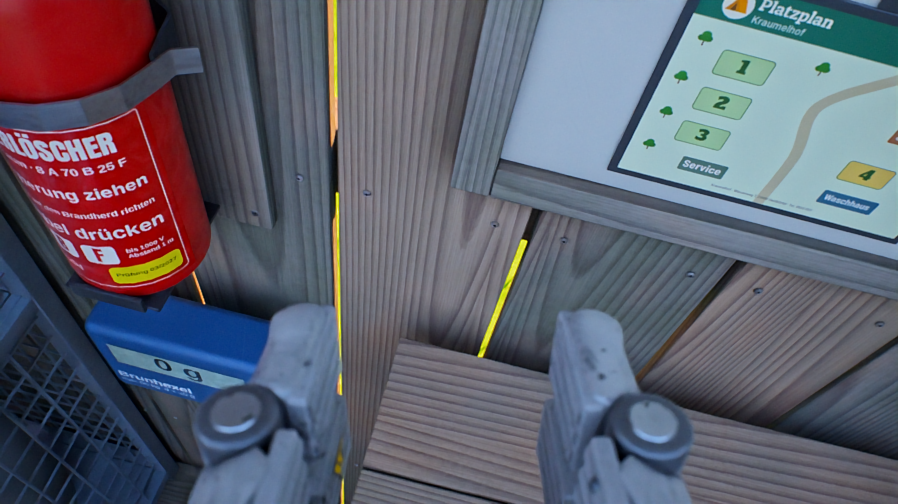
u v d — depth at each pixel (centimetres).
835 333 54.8
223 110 46.4
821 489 60.5
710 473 59.9
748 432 63.1
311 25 40.8
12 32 29.1
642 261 52.5
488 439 58.9
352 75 43.2
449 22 38.4
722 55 34.4
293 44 42.3
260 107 46.8
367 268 61.6
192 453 129.7
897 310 50.7
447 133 45.6
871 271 43.8
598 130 40.6
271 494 9.6
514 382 62.8
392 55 41.2
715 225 43.5
